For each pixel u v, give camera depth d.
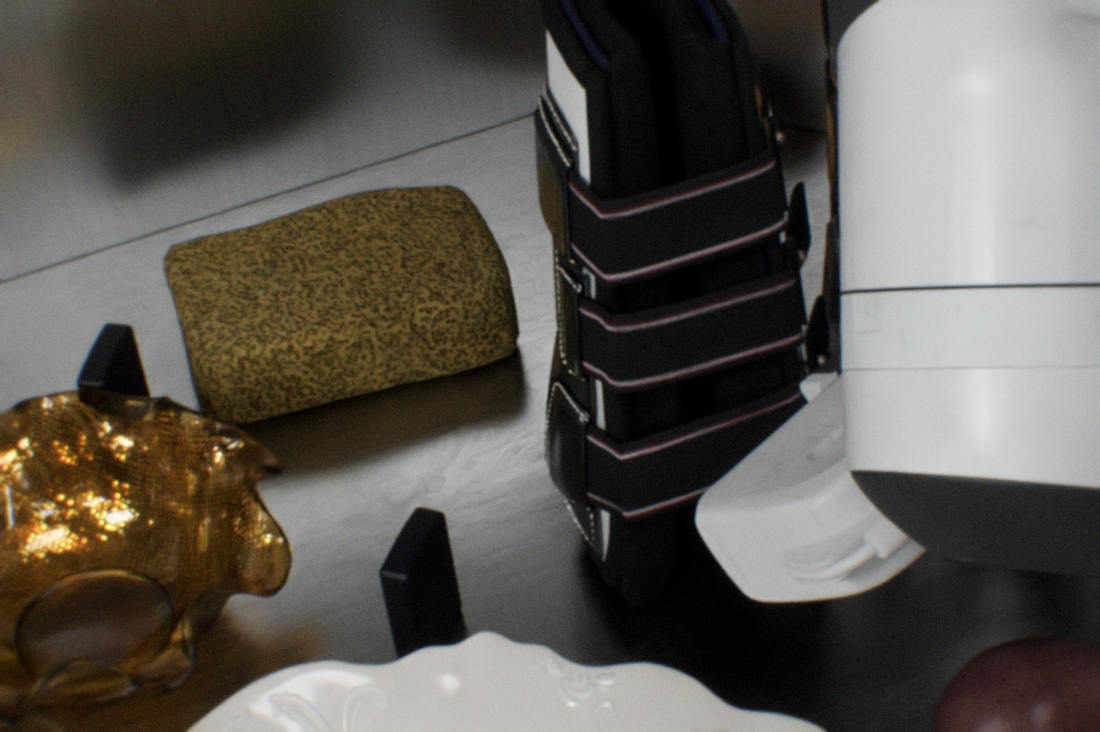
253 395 1.372
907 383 0.775
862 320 0.791
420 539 1.246
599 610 1.288
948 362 0.768
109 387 1.339
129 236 1.484
